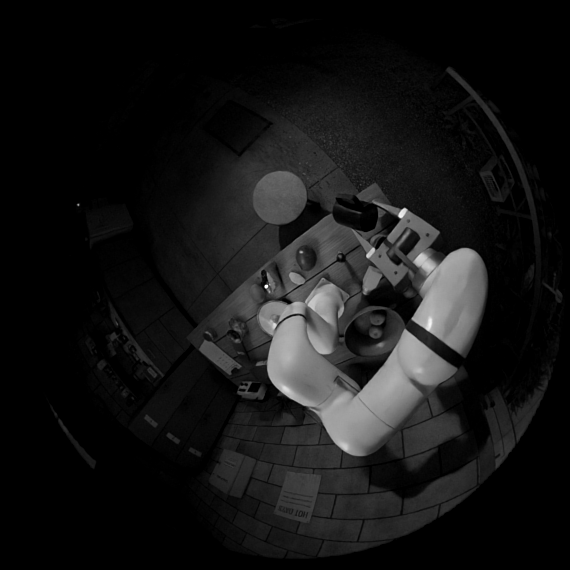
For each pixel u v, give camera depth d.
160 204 1.428
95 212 0.950
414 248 0.220
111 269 1.173
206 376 1.764
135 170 1.271
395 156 0.855
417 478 0.241
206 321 0.871
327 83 0.636
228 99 0.809
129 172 1.295
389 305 0.603
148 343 1.315
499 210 0.605
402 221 0.242
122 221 1.401
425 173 0.837
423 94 0.392
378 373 0.171
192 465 0.819
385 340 0.617
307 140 0.957
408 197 0.971
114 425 0.566
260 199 0.808
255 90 0.751
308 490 0.491
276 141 0.999
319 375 0.196
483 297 0.092
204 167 1.179
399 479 0.304
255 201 0.817
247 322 0.795
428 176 0.836
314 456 0.756
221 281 1.644
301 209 0.790
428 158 0.765
